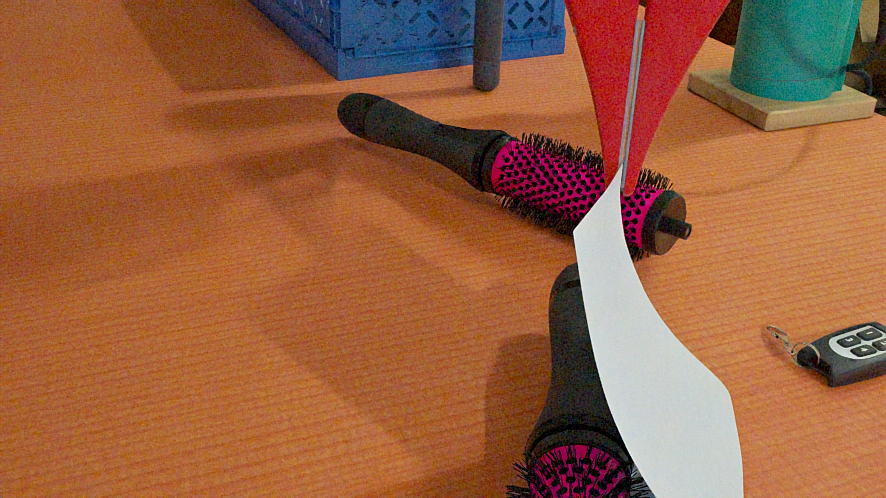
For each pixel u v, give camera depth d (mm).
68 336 521
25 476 423
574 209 603
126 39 1017
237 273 586
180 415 464
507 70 955
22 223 637
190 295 562
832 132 825
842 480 434
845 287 589
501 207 677
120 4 1144
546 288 579
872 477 437
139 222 643
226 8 1140
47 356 504
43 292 561
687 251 626
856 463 445
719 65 987
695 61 998
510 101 874
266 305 554
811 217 675
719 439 404
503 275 592
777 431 464
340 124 812
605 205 335
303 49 997
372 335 529
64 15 1095
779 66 829
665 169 744
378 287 575
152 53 976
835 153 782
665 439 355
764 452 450
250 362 504
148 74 917
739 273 601
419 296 567
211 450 442
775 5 811
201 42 1014
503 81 924
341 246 620
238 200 677
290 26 1025
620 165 369
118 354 507
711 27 372
